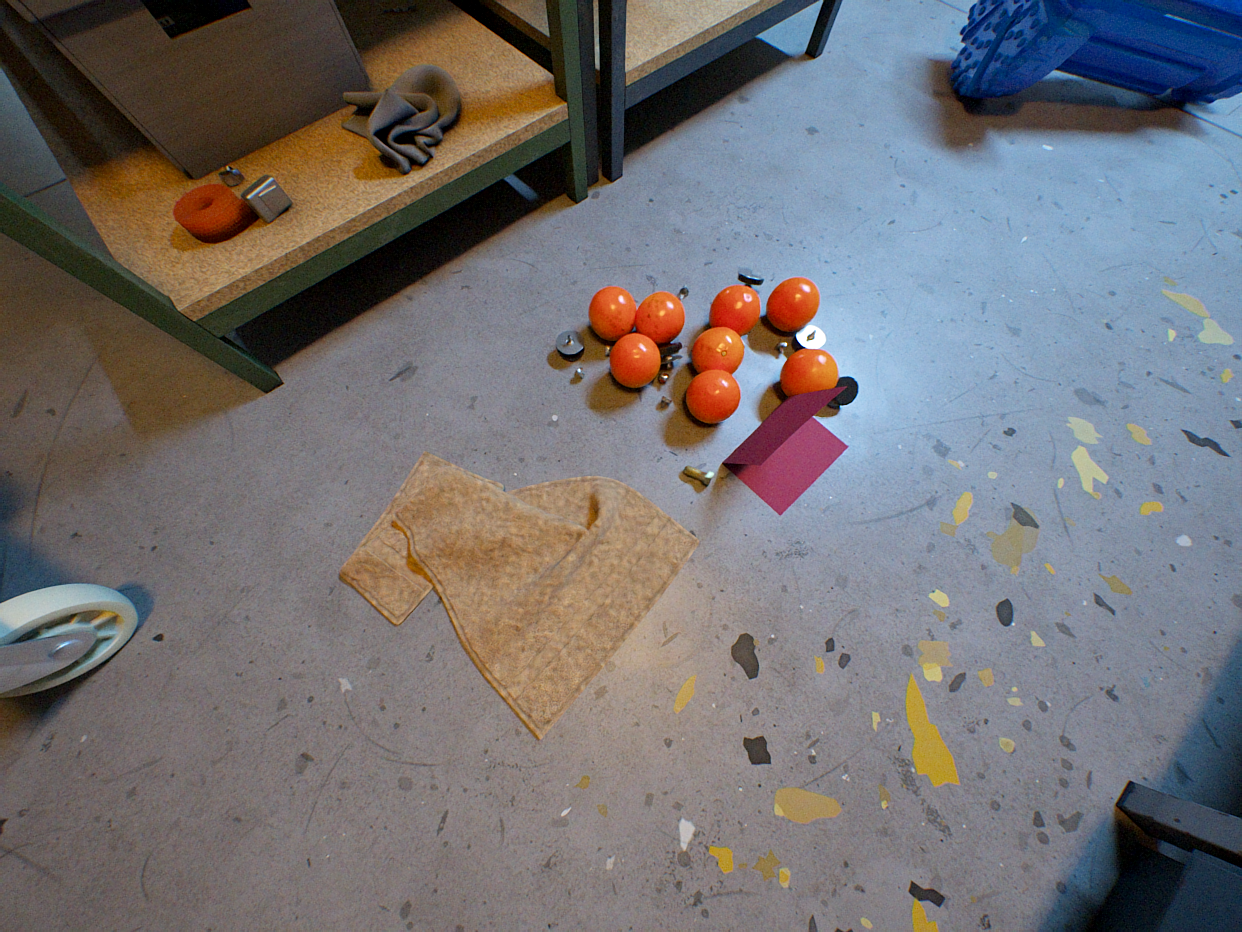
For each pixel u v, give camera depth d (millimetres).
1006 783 409
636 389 572
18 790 410
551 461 534
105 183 506
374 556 469
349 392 572
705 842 393
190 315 445
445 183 527
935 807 402
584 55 546
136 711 434
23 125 783
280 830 398
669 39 613
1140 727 426
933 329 606
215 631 462
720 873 385
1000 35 719
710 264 653
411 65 592
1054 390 569
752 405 562
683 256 659
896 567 484
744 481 522
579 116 585
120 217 485
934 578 480
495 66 590
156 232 476
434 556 468
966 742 421
